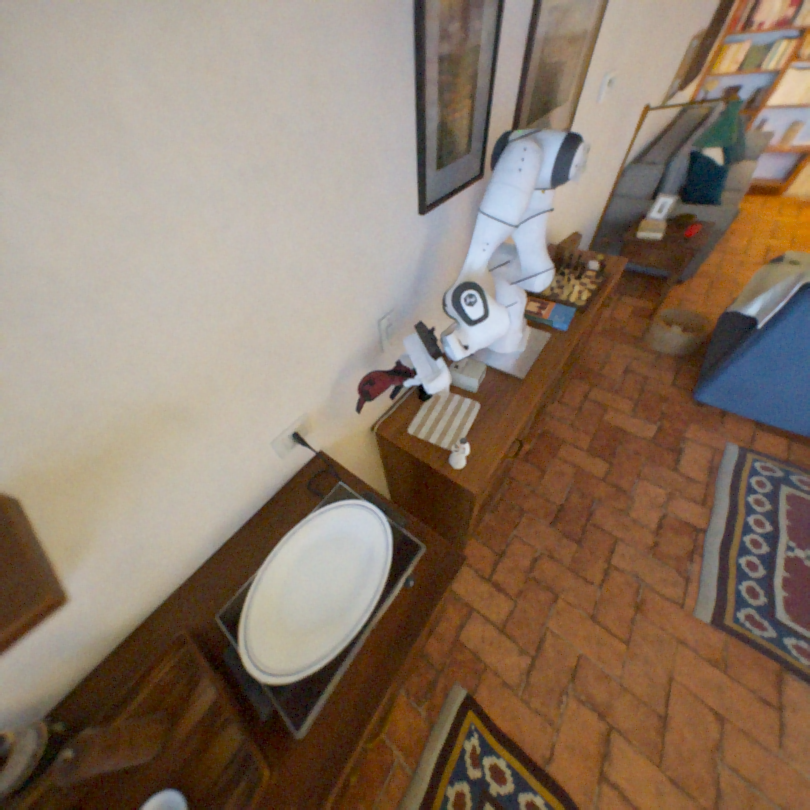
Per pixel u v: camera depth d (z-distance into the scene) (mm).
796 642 1322
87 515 528
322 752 566
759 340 1635
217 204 480
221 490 725
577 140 747
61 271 389
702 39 2717
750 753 1159
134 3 357
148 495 593
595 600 1434
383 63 597
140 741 539
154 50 378
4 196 341
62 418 448
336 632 613
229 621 656
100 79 357
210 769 563
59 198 366
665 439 1913
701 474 1764
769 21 3178
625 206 2674
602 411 2073
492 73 825
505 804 1107
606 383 2220
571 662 1311
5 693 564
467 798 1119
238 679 603
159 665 642
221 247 508
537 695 1258
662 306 2704
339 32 519
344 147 602
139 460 552
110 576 607
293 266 624
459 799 1119
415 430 1117
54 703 643
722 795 1108
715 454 1832
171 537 674
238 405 662
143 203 417
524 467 1865
